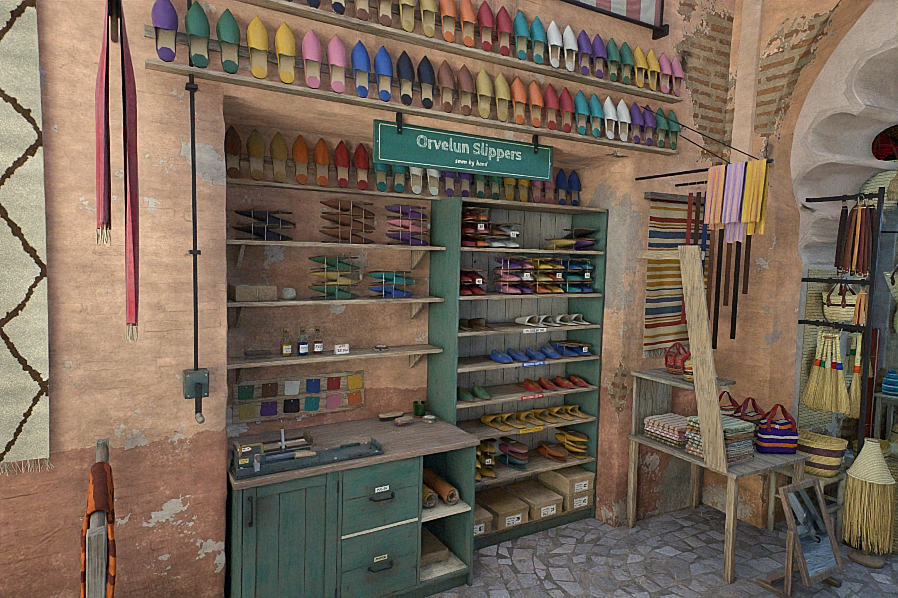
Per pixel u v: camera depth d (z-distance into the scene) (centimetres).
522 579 312.7
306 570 257.8
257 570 246.6
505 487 385.4
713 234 356.6
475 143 294.5
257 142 280.7
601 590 305.4
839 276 405.5
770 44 372.3
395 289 320.2
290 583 254.5
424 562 305.0
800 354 390.9
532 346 389.6
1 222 199.8
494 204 334.4
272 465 246.8
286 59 239.8
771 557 346.6
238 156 278.8
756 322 381.1
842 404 361.9
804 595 309.7
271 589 250.4
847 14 347.3
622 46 338.0
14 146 199.8
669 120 361.3
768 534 374.5
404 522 280.8
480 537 339.8
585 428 390.6
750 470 316.4
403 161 274.6
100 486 173.4
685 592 306.5
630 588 308.0
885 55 348.3
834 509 362.8
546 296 351.2
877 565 339.6
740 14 389.0
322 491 258.5
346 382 322.3
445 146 285.7
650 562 334.8
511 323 371.7
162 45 216.2
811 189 390.2
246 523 241.8
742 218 295.9
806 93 377.0
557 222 392.1
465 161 292.3
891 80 370.0
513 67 303.3
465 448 304.9
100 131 177.7
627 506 376.1
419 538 285.9
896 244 537.8
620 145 339.9
